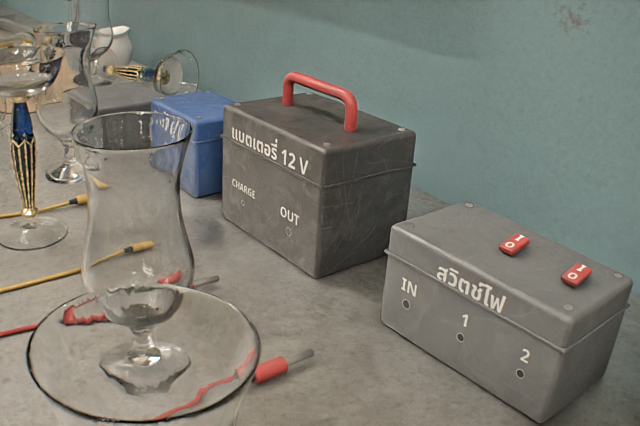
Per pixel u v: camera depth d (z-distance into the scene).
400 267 0.569
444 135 0.872
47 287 0.618
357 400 0.508
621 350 0.577
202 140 0.799
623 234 0.697
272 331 0.585
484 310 0.506
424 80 0.877
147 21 1.443
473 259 0.519
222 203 0.775
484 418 0.493
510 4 0.747
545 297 0.472
